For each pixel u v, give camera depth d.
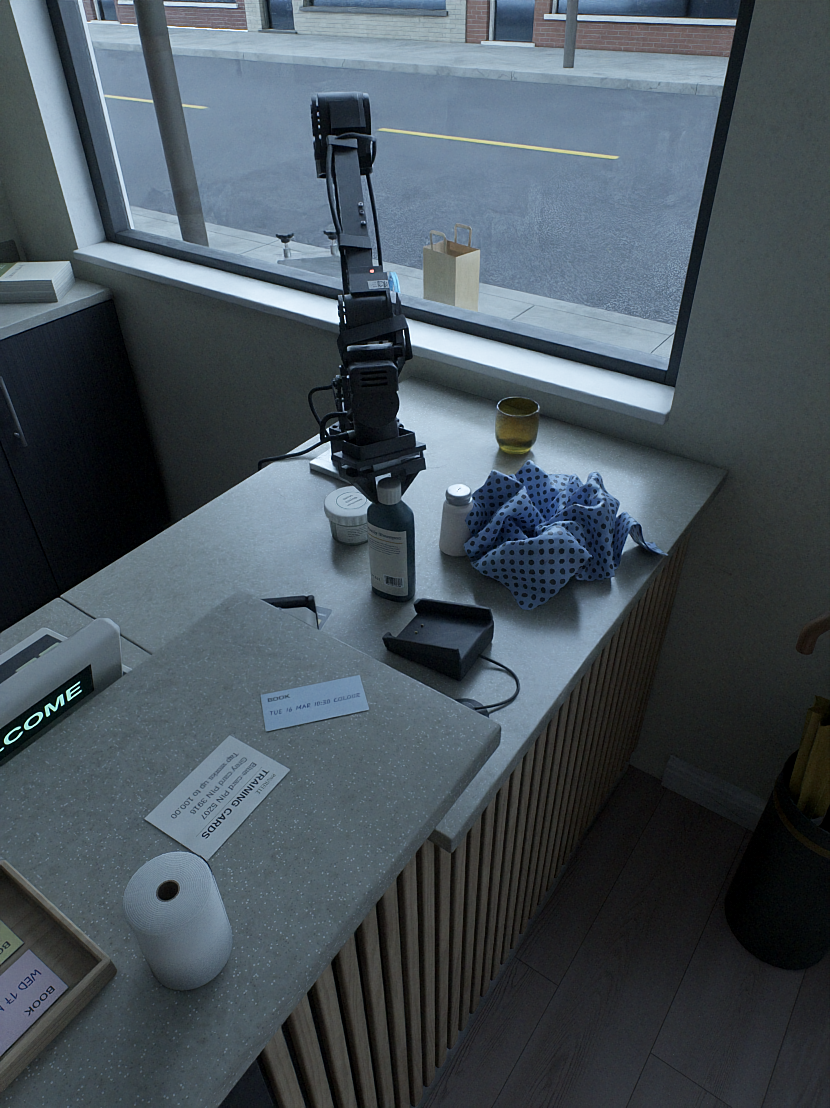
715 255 1.236
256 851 0.609
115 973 0.537
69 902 0.580
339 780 0.659
